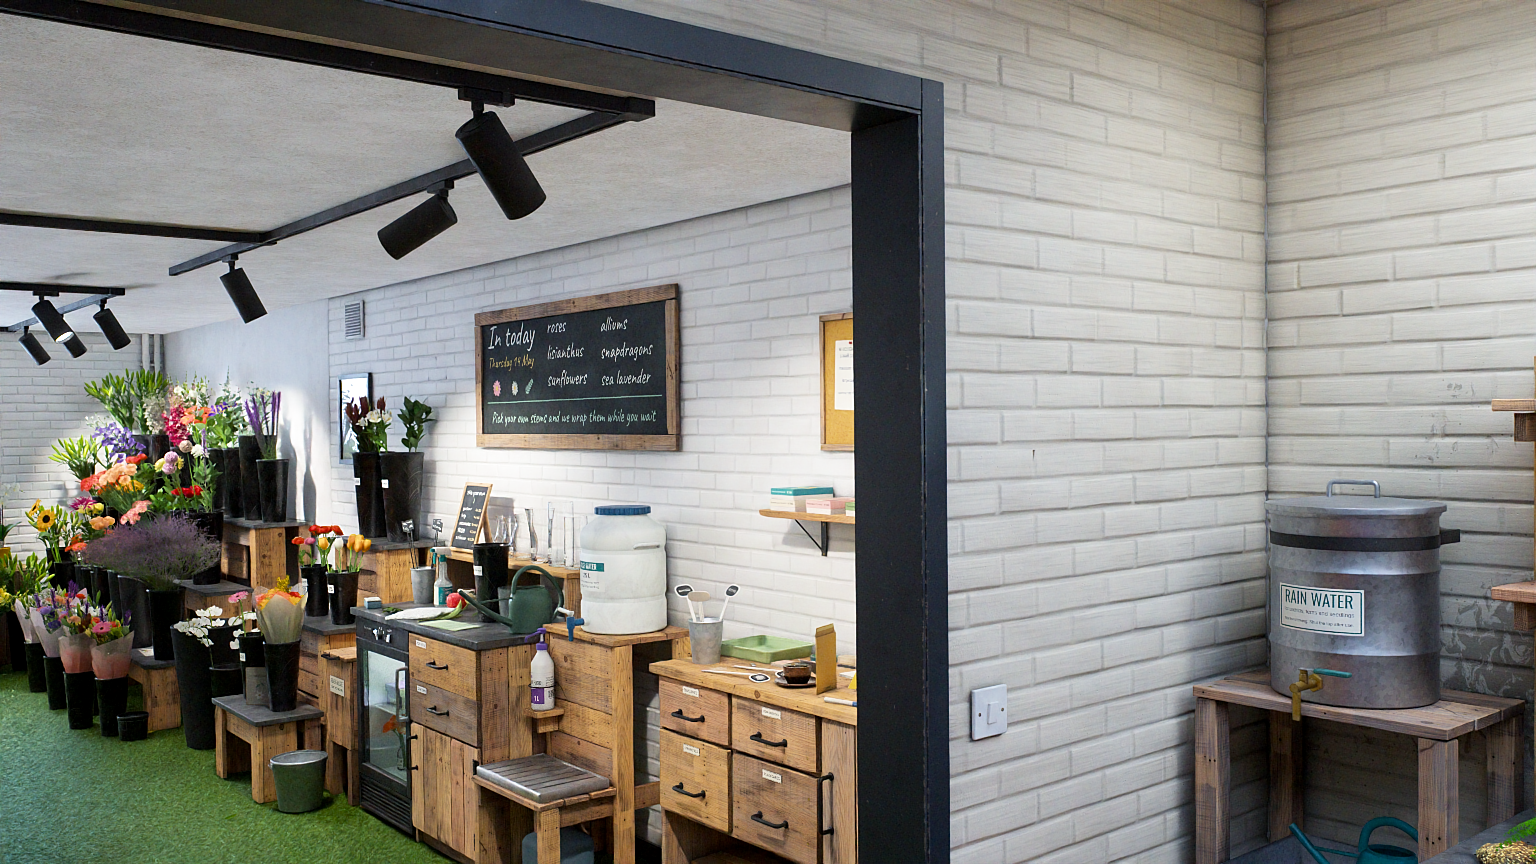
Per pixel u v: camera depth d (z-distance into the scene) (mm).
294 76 2616
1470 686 2526
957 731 2214
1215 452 2721
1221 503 2736
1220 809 2572
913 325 2145
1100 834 2475
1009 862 2303
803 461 4070
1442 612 2564
